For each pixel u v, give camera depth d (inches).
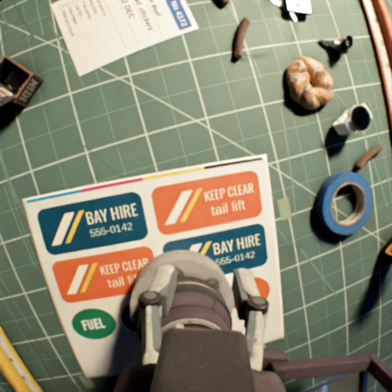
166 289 5.51
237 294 5.63
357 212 18.13
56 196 15.57
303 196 17.81
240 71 16.03
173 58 15.36
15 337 16.42
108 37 14.57
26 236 15.62
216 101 16.11
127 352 17.72
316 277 18.94
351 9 16.36
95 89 15.00
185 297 12.70
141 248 16.77
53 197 15.55
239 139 16.65
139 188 16.22
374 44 16.77
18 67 13.72
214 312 12.49
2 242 15.43
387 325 21.14
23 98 13.62
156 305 5.00
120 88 15.21
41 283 16.18
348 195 18.34
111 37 14.59
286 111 16.80
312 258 18.63
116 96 15.25
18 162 14.92
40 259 15.95
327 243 18.64
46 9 13.69
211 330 2.61
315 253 18.61
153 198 16.43
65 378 17.42
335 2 16.12
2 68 12.94
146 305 4.94
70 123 15.08
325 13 16.16
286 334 19.36
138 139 15.81
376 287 20.10
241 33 15.17
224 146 16.58
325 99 15.97
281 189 17.51
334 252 18.85
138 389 2.59
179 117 15.95
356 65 17.03
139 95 15.43
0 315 16.05
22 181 15.12
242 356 2.24
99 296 16.84
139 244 16.72
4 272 15.70
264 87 16.38
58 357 17.09
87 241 16.23
